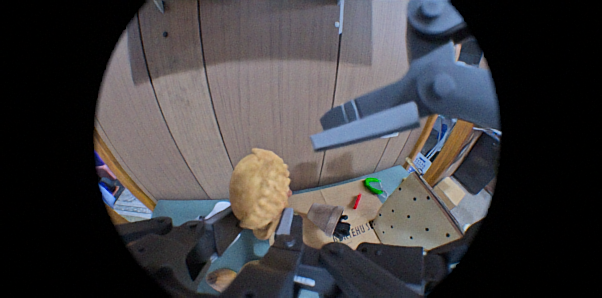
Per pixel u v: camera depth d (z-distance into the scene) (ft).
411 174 0.569
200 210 0.871
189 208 0.863
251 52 0.515
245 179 0.201
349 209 0.948
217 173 0.841
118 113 0.421
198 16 0.365
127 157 0.571
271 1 0.406
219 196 0.980
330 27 0.515
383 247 0.171
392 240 0.578
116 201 2.464
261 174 0.214
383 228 0.674
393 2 0.453
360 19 0.505
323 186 1.168
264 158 0.229
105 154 0.457
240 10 0.400
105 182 2.341
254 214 0.183
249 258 0.637
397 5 0.463
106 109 0.373
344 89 0.714
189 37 0.398
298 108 0.721
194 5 0.328
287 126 0.767
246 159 0.235
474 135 2.471
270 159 0.228
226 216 0.217
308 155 0.930
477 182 2.906
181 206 0.860
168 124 0.573
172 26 0.343
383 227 0.677
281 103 0.683
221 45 0.463
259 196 0.195
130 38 0.281
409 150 1.293
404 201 0.569
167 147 0.640
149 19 0.280
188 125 0.614
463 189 3.440
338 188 1.130
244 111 0.659
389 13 0.492
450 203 2.492
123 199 2.664
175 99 0.521
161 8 0.272
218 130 0.679
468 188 3.404
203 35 0.415
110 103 0.372
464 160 3.614
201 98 0.563
